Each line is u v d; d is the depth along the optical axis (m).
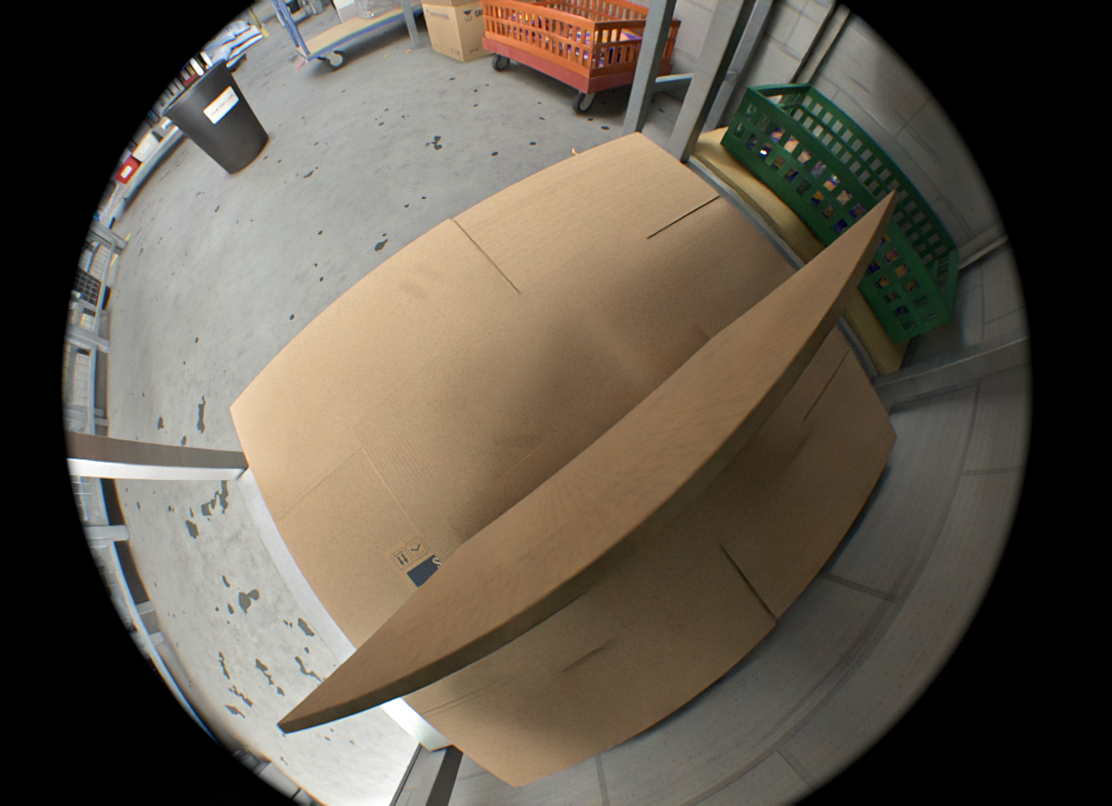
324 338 0.312
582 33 0.509
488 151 0.751
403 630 0.080
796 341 0.063
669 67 0.686
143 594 0.421
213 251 0.710
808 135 0.333
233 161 0.746
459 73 0.880
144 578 0.441
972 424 0.191
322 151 0.788
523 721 0.225
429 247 0.335
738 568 0.267
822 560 0.260
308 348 0.309
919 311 0.328
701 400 0.097
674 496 0.051
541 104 0.809
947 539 0.148
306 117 0.866
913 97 0.213
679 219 0.350
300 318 0.643
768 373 0.063
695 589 0.260
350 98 0.876
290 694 0.428
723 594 0.257
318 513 0.272
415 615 0.093
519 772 0.203
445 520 0.268
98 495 0.381
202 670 0.392
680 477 0.054
